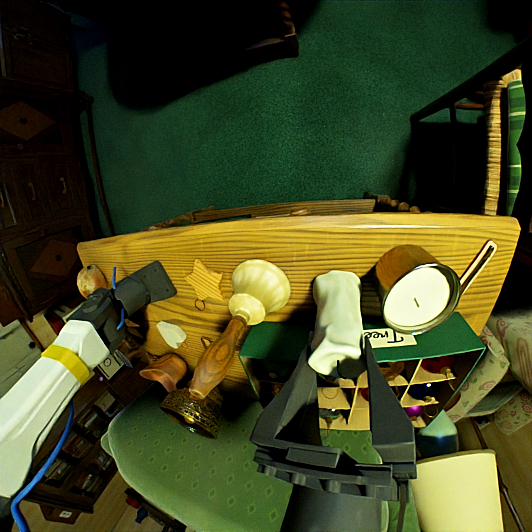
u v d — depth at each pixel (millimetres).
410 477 70
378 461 232
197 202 1032
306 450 72
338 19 458
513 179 221
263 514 163
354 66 552
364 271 205
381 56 494
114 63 754
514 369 305
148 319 384
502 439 516
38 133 623
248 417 385
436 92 486
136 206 1178
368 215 188
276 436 88
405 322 163
